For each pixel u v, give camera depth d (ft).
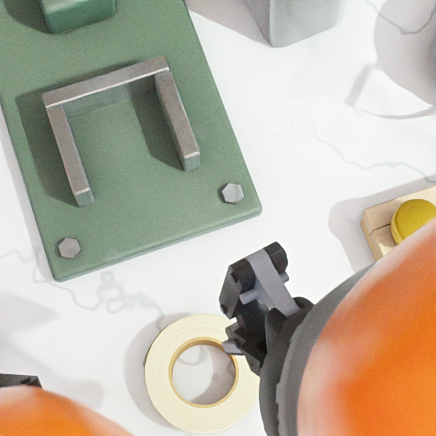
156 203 2.475
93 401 2.379
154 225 2.458
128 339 2.422
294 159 2.552
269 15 2.515
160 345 2.353
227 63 2.634
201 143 2.520
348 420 0.839
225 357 2.405
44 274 2.473
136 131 2.532
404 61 2.628
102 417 0.905
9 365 2.408
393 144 2.560
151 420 2.364
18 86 2.574
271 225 2.501
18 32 2.620
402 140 2.563
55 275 2.427
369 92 2.604
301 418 1.083
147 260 2.480
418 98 2.596
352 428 0.832
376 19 2.666
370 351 0.819
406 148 2.556
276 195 2.524
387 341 0.802
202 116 2.542
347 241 2.486
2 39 2.615
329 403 0.895
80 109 2.516
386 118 2.581
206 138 2.524
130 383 2.391
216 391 2.382
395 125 2.575
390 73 2.619
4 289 2.463
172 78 2.469
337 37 2.652
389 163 2.545
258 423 2.358
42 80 2.578
